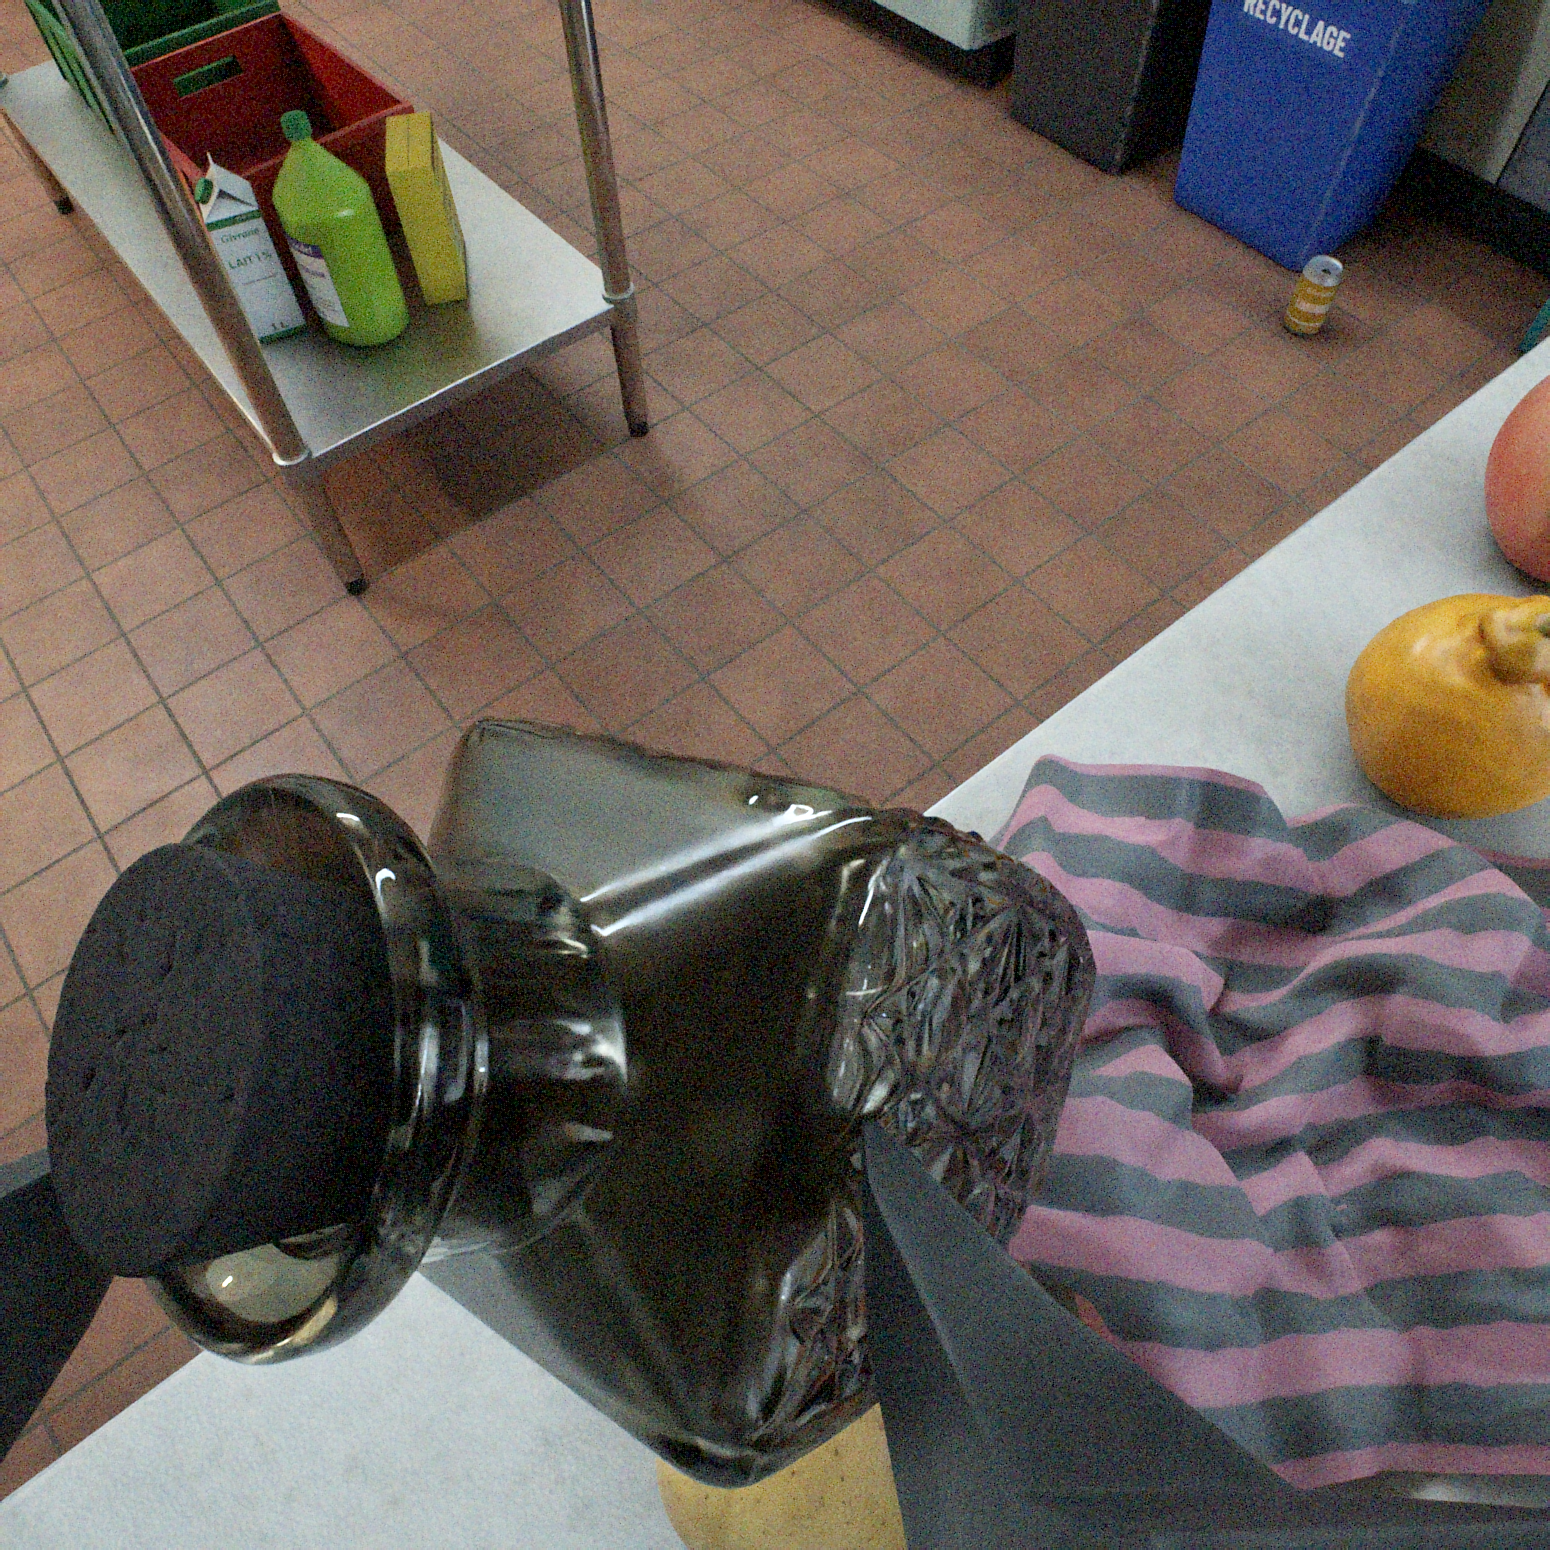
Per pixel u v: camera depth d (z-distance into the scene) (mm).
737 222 2096
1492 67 1881
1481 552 418
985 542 1663
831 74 2385
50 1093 102
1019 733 1487
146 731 1507
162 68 1653
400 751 1484
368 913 104
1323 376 1855
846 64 2407
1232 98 1892
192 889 94
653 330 1930
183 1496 264
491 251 1645
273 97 1787
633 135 2264
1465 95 1940
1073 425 1793
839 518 1691
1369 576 412
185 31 1690
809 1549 218
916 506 1702
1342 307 1952
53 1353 105
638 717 1507
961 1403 73
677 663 1553
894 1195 101
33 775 1472
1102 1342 77
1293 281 1991
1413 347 1894
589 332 1577
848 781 1451
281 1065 86
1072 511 1695
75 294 2024
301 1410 274
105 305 2004
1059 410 1812
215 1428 272
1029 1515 59
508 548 1669
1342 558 417
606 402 1834
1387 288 1981
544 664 1555
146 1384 1092
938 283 1990
